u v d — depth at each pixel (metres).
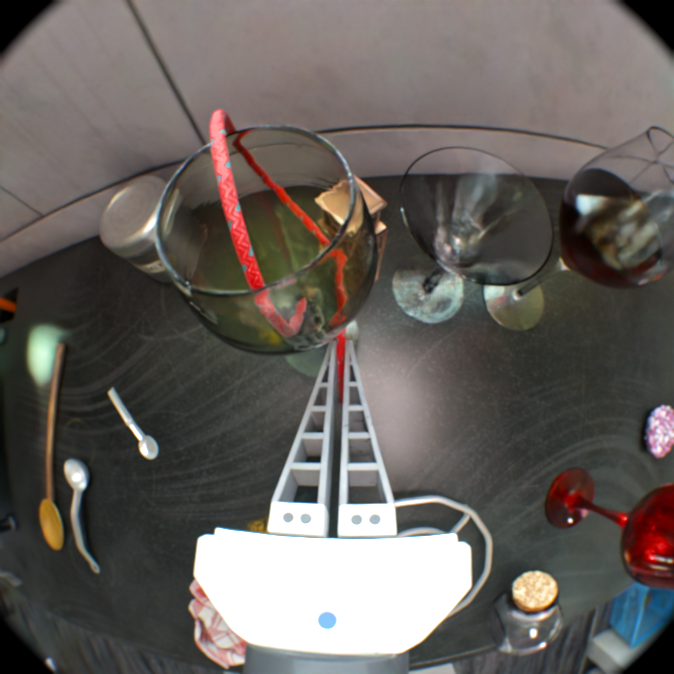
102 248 0.343
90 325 0.320
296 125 0.249
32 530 0.264
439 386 0.290
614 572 0.225
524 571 0.242
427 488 0.271
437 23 0.147
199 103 0.202
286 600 0.074
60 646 0.801
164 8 0.109
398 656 0.059
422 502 0.249
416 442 0.280
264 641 0.064
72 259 0.344
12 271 0.351
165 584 0.254
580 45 0.134
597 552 0.236
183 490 0.278
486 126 0.255
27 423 0.298
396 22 0.149
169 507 0.274
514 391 0.285
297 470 0.121
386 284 0.313
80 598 0.243
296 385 0.296
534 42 0.147
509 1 0.116
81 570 0.254
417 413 0.286
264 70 0.184
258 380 0.299
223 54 0.161
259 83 0.196
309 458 0.282
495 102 0.222
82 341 0.317
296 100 0.220
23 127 0.144
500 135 0.267
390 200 0.333
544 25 0.128
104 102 0.166
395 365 0.296
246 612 0.071
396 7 0.136
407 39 0.164
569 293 0.303
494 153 0.297
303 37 0.159
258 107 0.221
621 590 0.216
